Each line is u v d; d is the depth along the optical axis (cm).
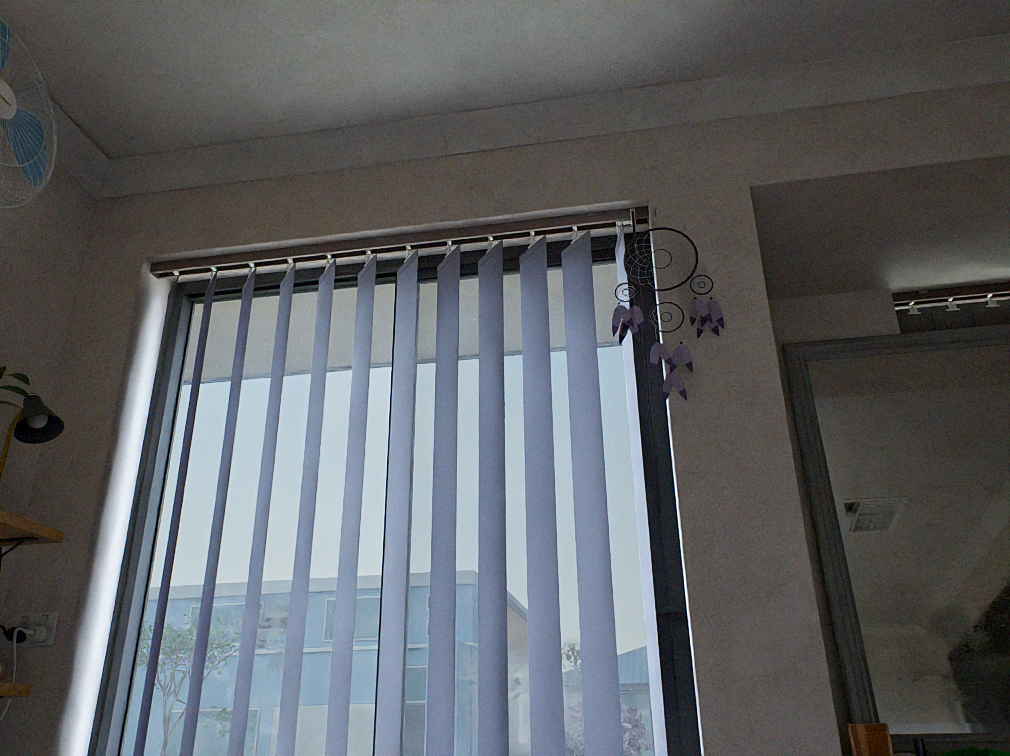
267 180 241.7
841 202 219.9
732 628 171.5
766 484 181.9
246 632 196.4
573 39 206.7
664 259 208.5
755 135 218.4
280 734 187.2
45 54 209.2
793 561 174.6
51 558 205.2
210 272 240.6
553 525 188.2
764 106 220.5
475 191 227.1
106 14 198.2
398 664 182.7
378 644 198.5
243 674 191.5
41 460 217.0
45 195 228.6
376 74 216.3
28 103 221.0
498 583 186.9
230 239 235.4
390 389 225.3
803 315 262.6
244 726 182.8
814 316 261.9
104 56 209.9
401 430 208.2
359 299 230.1
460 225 226.5
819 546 226.5
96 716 195.3
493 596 187.6
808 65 215.0
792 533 176.9
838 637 214.0
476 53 210.3
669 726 180.6
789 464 182.8
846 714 216.7
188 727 189.3
